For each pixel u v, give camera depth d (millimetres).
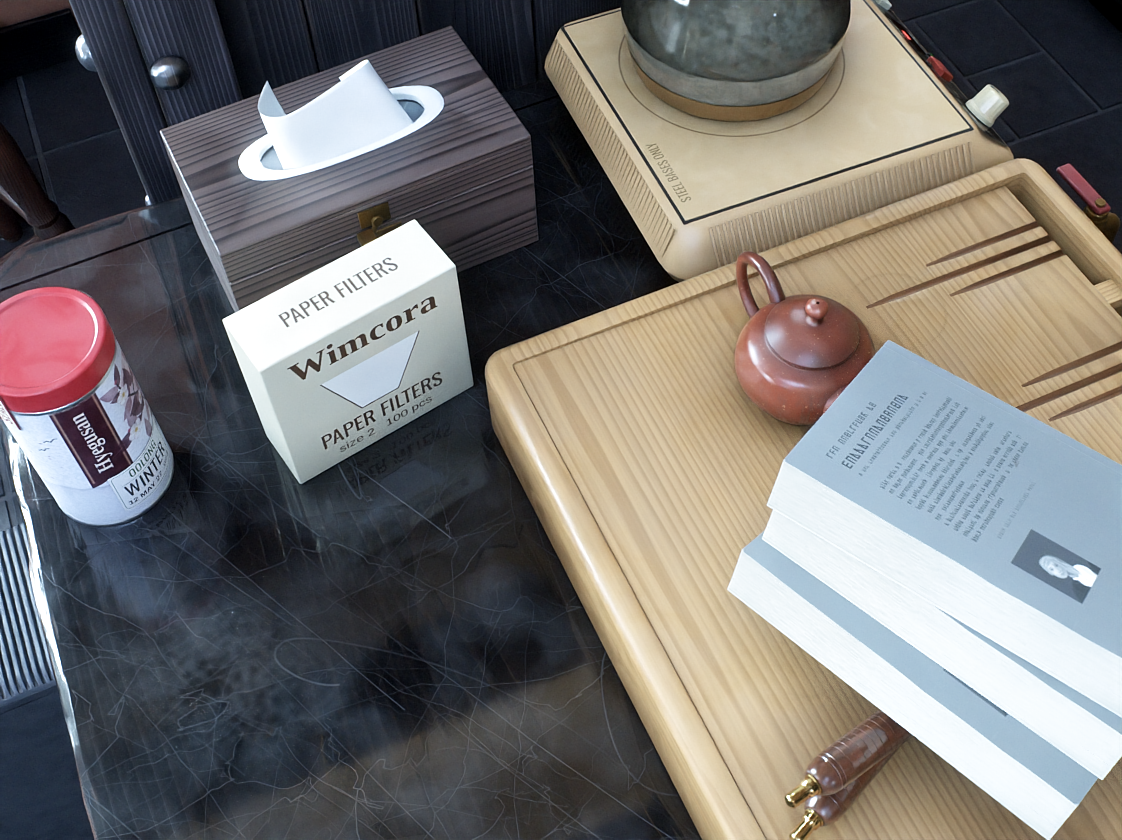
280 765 717
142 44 892
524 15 1043
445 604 768
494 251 908
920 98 904
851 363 717
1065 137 1996
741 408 760
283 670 748
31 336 717
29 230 1963
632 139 892
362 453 828
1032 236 829
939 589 569
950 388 633
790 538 616
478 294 897
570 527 719
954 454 601
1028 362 774
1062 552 567
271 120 799
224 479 821
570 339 788
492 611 764
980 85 2065
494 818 697
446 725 726
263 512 806
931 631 585
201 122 858
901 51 932
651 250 914
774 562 619
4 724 1046
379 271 759
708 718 655
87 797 712
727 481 732
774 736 649
